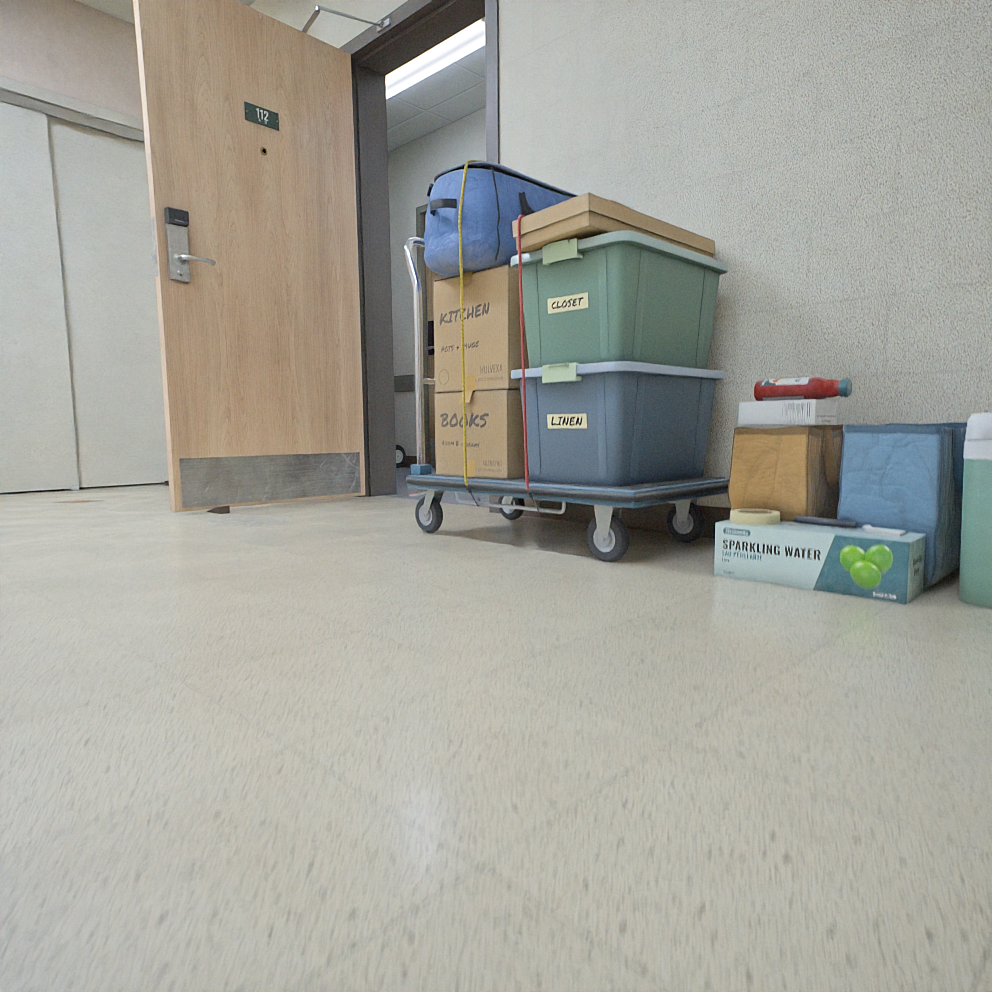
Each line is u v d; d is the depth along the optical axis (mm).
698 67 2076
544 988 445
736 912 512
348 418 3313
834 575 1447
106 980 458
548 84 2461
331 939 488
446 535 2241
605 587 1512
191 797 673
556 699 899
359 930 496
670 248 1739
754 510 1658
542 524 2475
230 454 2913
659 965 463
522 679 969
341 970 461
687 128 2114
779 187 1939
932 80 1682
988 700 900
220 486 2891
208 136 2769
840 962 468
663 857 574
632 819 628
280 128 2978
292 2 3521
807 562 1481
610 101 2292
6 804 670
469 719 840
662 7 2142
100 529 2432
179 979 457
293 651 1098
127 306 4101
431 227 2011
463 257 1953
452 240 1959
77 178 3888
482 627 1219
